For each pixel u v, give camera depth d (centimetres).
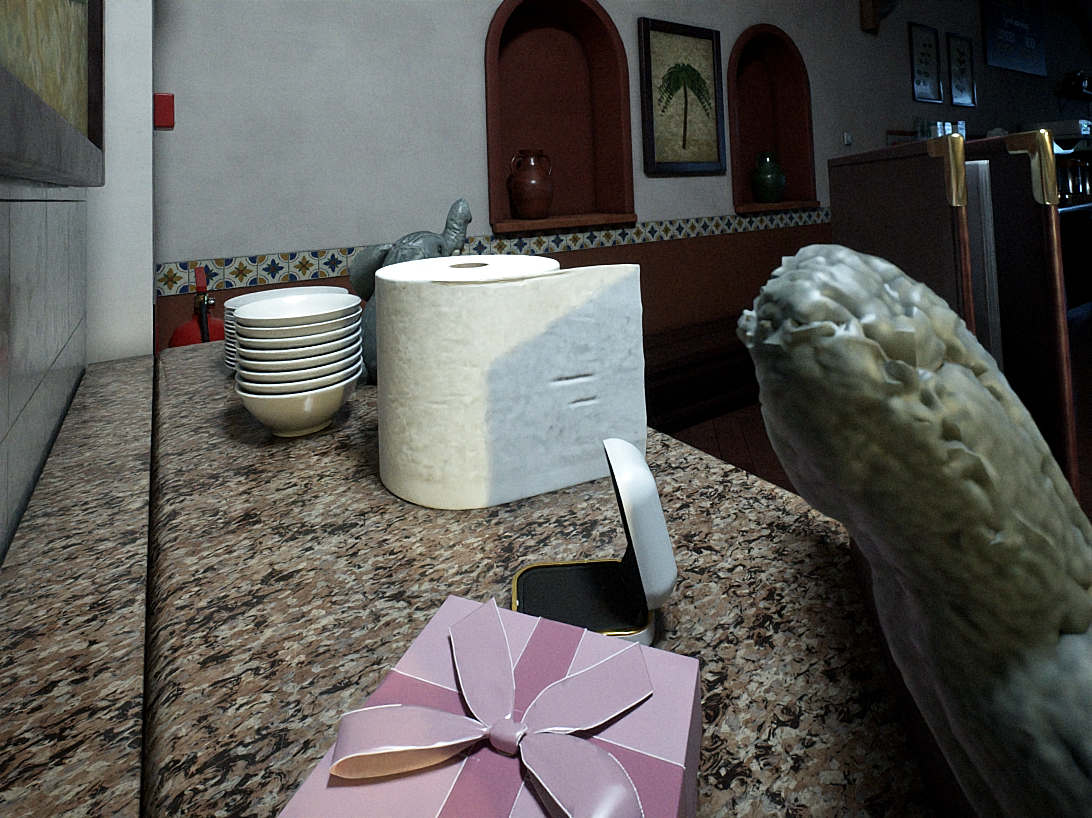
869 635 36.4
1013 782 9.0
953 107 503.5
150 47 112.0
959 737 9.7
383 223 221.4
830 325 10.6
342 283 211.8
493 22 250.8
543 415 54.7
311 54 210.2
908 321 10.5
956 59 511.7
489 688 25.6
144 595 42.3
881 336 10.4
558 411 55.3
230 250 192.4
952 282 20.7
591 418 56.6
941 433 9.7
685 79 315.5
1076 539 9.6
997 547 9.4
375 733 22.9
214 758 29.8
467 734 23.2
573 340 56.3
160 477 60.9
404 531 49.1
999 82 563.1
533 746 22.7
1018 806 8.9
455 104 240.9
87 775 29.1
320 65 211.7
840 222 40.2
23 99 36.1
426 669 27.5
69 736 31.3
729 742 29.7
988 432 9.8
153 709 33.6
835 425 10.3
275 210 200.7
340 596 41.4
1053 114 642.5
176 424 74.2
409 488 53.5
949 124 453.2
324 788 22.2
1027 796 8.8
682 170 307.7
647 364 241.2
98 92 87.1
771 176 361.3
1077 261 486.4
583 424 56.2
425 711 24.1
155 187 181.9
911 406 9.8
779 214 358.0
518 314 54.2
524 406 54.0
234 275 192.3
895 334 10.4
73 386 88.5
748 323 11.8
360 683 34.0
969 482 9.5
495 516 50.9
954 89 506.0
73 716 32.5
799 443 10.8
